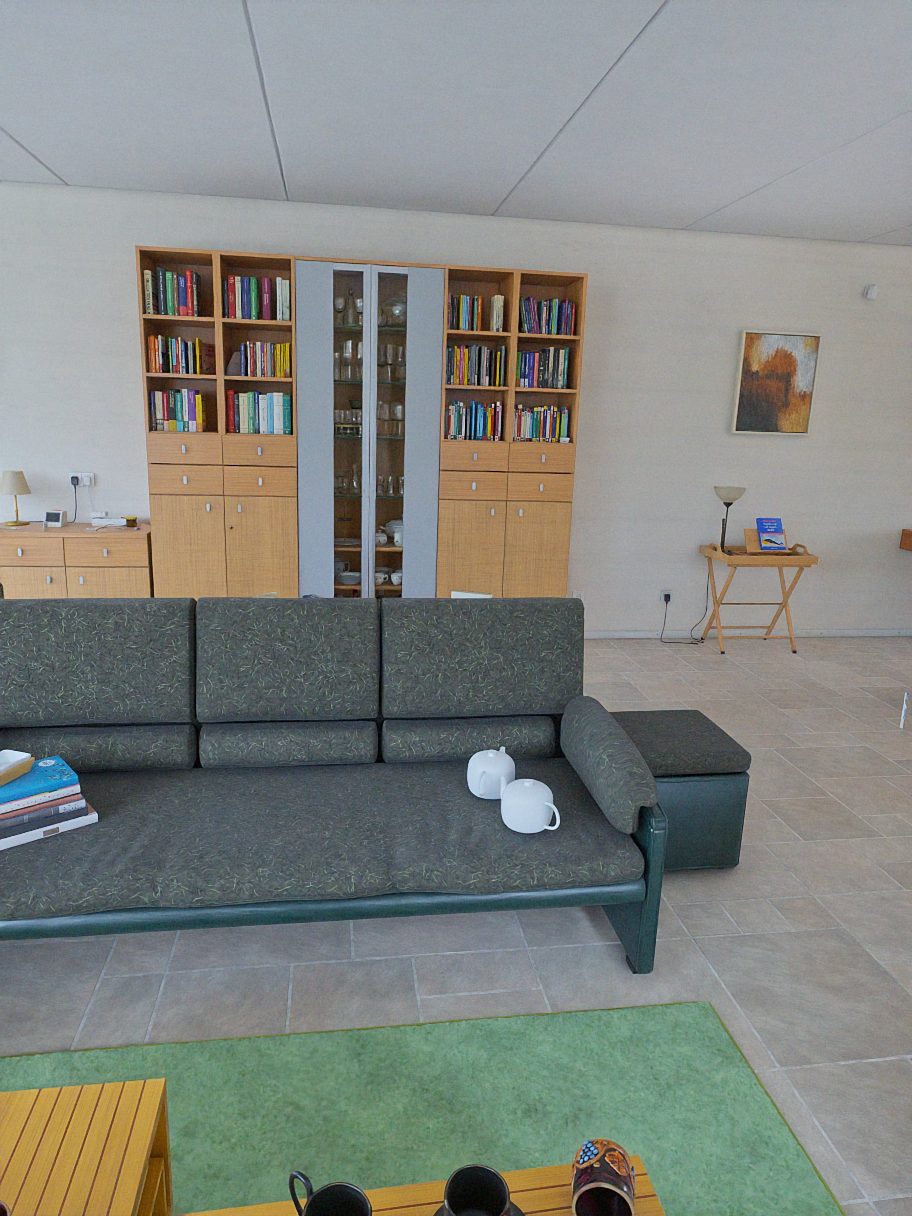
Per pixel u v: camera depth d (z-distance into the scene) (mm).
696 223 4875
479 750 2530
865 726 4126
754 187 4092
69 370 4725
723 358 5279
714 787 2641
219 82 2996
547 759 2626
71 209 4535
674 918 2478
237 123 3424
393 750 2502
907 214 4506
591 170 3904
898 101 2956
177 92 3106
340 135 3529
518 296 4586
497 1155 1652
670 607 5636
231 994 2093
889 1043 2004
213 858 1980
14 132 3638
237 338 4798
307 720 2602
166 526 4596
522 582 4985
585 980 2191
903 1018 2090
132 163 4048
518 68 2787
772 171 3824
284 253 4748
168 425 4531
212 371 4717
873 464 5609
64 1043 1915
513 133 3430
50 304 4630
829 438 5517
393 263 4457
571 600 2597
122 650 2357
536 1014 2046
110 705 2361
